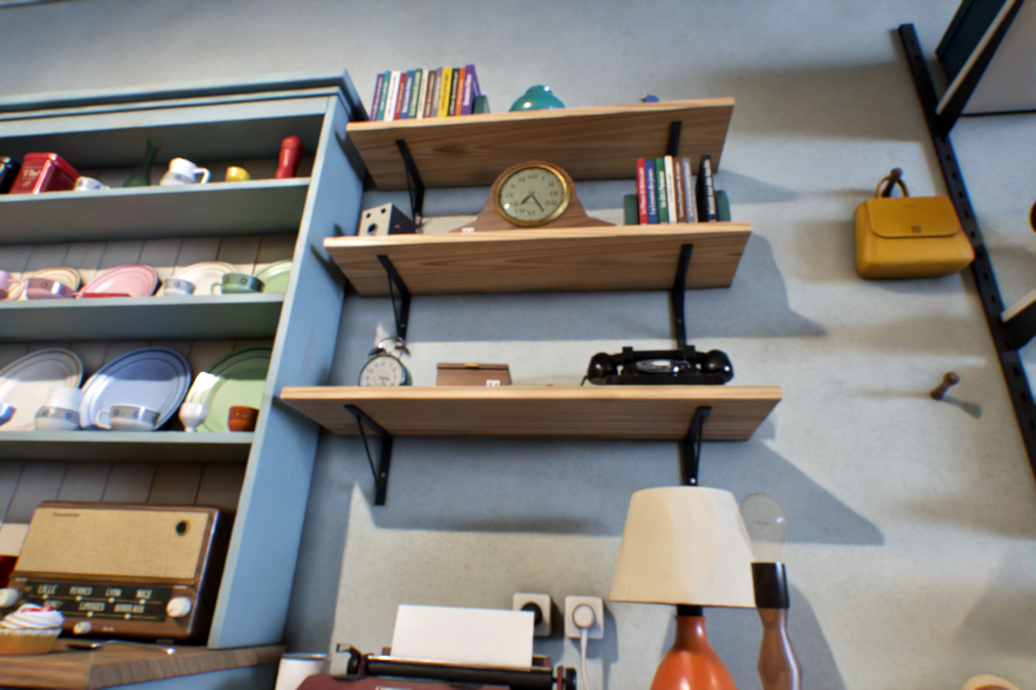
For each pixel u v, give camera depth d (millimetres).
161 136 1556
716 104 1243
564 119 1296
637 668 1044
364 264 1291
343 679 862
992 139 1370
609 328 1311
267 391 1110
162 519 1046
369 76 1735
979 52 1241
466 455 1240
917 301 1240
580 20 1709
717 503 907
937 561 1047
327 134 1355
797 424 1173
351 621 1140
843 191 1368
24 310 1297
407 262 1275
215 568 1031
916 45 1491
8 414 1241
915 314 1229
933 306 1231
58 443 1160
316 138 1536
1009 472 1088
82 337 1424
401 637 934
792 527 1100
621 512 1152
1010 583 1019
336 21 1855
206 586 1008
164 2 2017
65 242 1586
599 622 1043
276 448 1115
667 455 1183
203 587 1002
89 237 1558
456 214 1492
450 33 1761
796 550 1084
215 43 1892
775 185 1399
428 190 1535
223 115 1427
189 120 1437
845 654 1010
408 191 1543
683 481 1159
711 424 1084
